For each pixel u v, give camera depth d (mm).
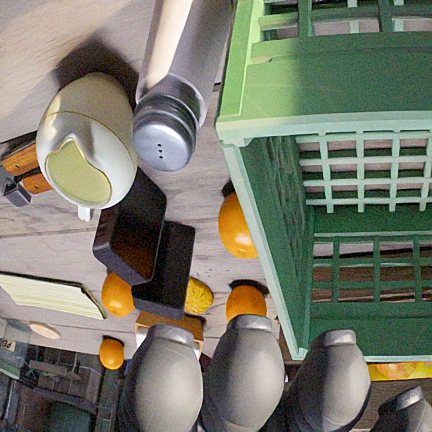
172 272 502
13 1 313
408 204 419
